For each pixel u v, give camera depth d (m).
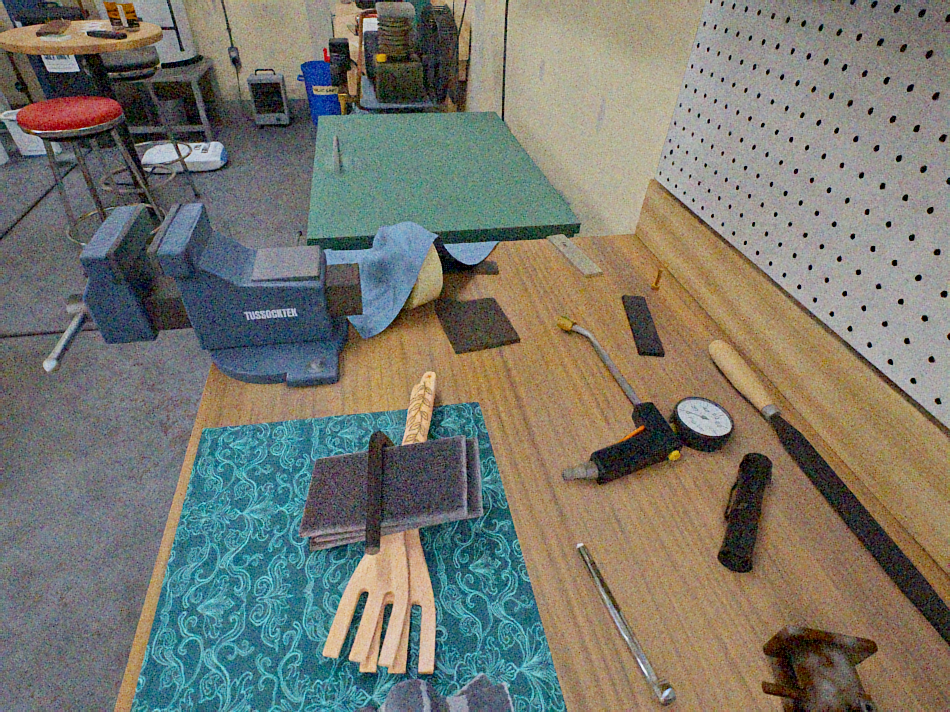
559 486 0.508
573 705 0.367
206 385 0.603
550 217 0.993
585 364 0.648
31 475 1.579
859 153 0.488
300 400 0.589
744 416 0.586
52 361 0.520
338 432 0.552
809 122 0.538
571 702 0.369
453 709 0.354
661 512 0.489
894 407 0.480
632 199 0.956
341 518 0.438
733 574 0.444
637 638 0.403
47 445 1.667
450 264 0.813
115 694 1.148
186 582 0.426
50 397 1.829
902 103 0.445
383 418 0.569
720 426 0.547
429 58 1.591
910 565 0.446
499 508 0.486
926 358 0.445
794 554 0.460
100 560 1.381
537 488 0.506
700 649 0.398
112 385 1.881
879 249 0.477
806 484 0.517
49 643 1.223
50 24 2.232
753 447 0.552
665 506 0.494
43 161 3.476
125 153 2.151
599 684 0.378
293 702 0.363
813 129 0.535
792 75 0.554
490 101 1.901
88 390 1.859
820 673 0.347
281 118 4.081
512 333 0.679
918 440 0.461
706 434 0.538
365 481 0.461
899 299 0.464
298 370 0.603
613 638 0.402
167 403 1.820
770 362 0.627
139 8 3.239
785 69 0.562
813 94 0.531
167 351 2.032
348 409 0.580
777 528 0.479
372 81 1.839
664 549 0.460
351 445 0.539
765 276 0.629
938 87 0.417
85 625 1.256
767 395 0.583
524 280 0.793
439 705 0.343
